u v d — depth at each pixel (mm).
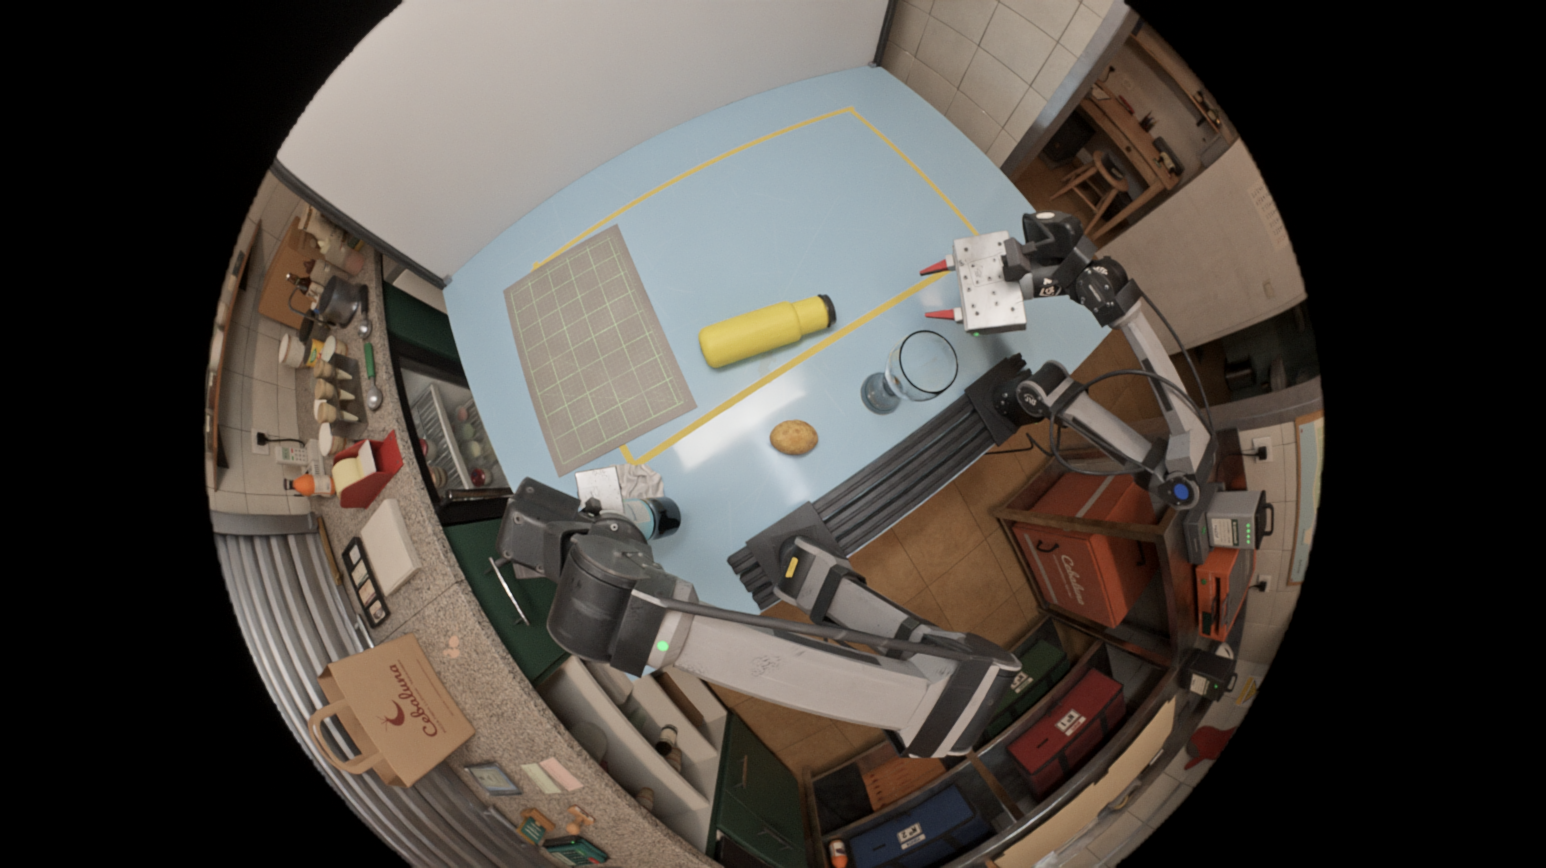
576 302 694
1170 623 560
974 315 440
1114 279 288
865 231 714
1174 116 630
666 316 693
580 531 220
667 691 1214
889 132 749
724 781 876
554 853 428
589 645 171
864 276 703
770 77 722
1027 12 369
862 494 656
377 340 605
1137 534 660
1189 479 261
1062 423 464
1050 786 676
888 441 670
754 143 740
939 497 1481
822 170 732
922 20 662
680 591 194
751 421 673
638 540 267
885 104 763
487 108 414
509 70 369
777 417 674
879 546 1461
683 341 688
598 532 228
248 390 332
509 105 442
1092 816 432
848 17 578
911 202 724
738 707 1385
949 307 698
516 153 557
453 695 522
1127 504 921
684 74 607
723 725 1194
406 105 270
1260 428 386
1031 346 691
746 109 755
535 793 498
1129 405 1527
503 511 879
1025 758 773
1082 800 455
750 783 965
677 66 576
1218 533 458
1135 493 925
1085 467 1308
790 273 703
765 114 753
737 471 664
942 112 937
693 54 562
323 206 260
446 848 225
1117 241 1337
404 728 344
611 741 777
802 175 730
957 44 656
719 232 713
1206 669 397
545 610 790
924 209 723
